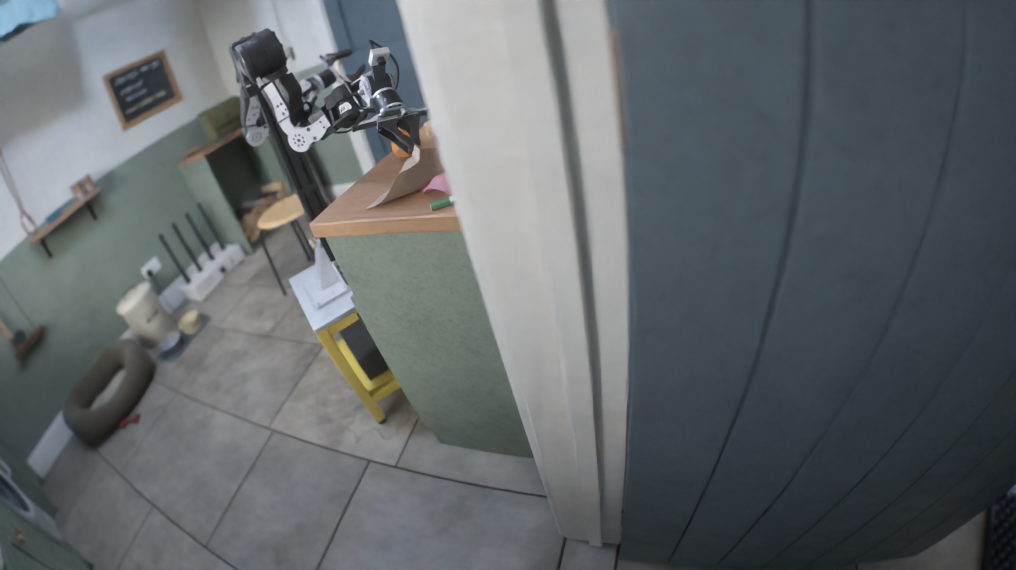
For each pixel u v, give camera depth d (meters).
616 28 0.215
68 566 0.635
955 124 0.162
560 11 0.252
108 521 1.043
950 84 0.148
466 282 0.771
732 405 0.394
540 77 0.277
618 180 0.327
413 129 0.739
